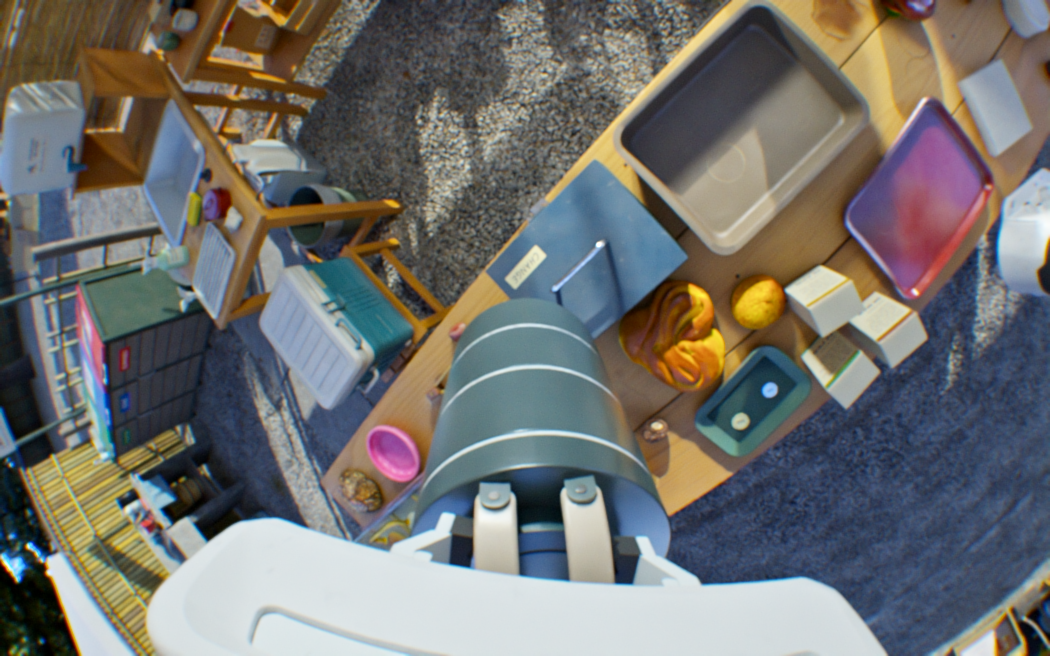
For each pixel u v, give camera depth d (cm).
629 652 8.2
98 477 197.5
